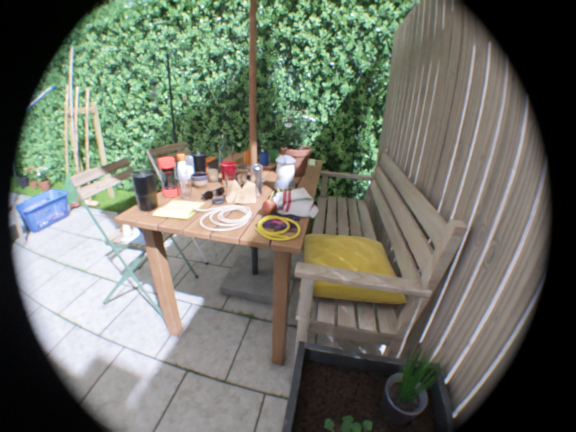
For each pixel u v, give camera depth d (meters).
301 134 1.408
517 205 0.449
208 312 1.432
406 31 1.428
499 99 0.520
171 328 1.235
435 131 0.947
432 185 0.935
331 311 0.905
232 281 1.601
